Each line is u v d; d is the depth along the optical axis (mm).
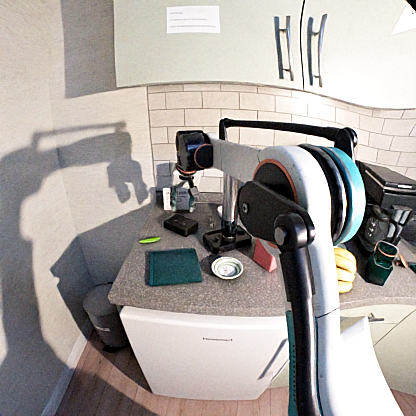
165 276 717
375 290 550
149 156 1091
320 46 433
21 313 867
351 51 446
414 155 788
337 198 169
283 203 151
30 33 722
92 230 1369
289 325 207
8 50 644
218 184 1094
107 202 1254
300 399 106
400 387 827
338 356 146
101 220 1321
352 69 466
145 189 1179
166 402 1054
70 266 1334
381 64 446
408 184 525
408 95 468
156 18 505
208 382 855
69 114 1038
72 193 1265
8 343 730
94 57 876
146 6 484
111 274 1528
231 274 710
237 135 969
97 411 961
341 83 495
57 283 1195
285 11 433
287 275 129
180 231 911
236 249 828
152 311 682
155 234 935
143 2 478
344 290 568
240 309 608
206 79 592
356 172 177
